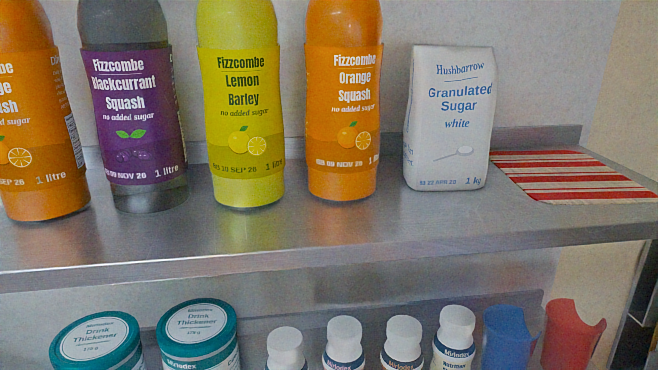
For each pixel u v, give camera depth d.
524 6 0.595
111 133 0.424
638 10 0.624
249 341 0.719
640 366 0.900
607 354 0.894
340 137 0.455
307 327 0.744
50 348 0.534
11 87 0.395
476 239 0.430
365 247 0.416
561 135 0.670
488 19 0.595
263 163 0.456
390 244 0.418
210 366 0.552
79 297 0.670
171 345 0.538
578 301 0.826
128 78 0.405
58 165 0.437
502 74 0.628
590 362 0.678
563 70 0.639
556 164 0.597
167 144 0.444
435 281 0.755
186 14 0.540
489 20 0.596
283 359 0.530
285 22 0.560
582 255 0.784
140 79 0.409
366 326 0.751
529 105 0.652
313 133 0.468
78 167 0.459
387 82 0.609
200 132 0.599
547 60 0.629
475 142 0.497
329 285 0.727
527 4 0.595
